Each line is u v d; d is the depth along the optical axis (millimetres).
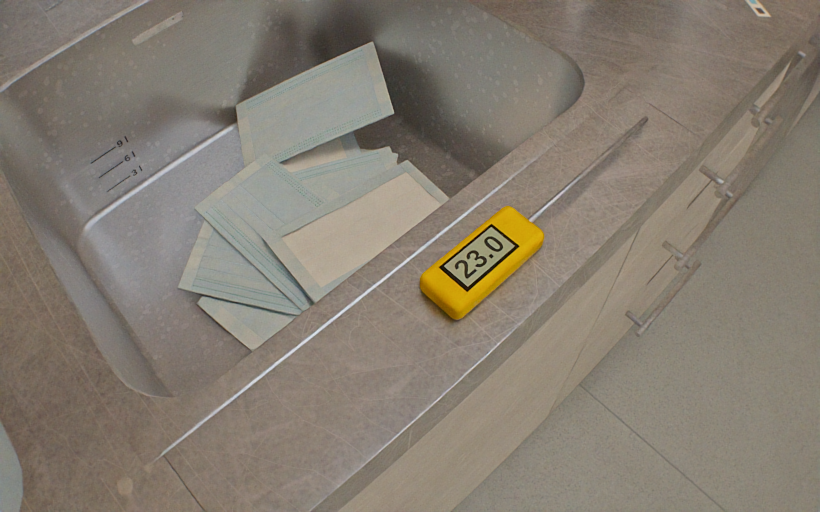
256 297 576
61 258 457
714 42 493
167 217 650
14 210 402
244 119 698
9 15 556
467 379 340
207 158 696
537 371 729
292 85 687
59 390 327
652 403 1238
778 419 1197
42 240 411
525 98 543
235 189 633
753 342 1304
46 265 375
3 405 320
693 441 1186
